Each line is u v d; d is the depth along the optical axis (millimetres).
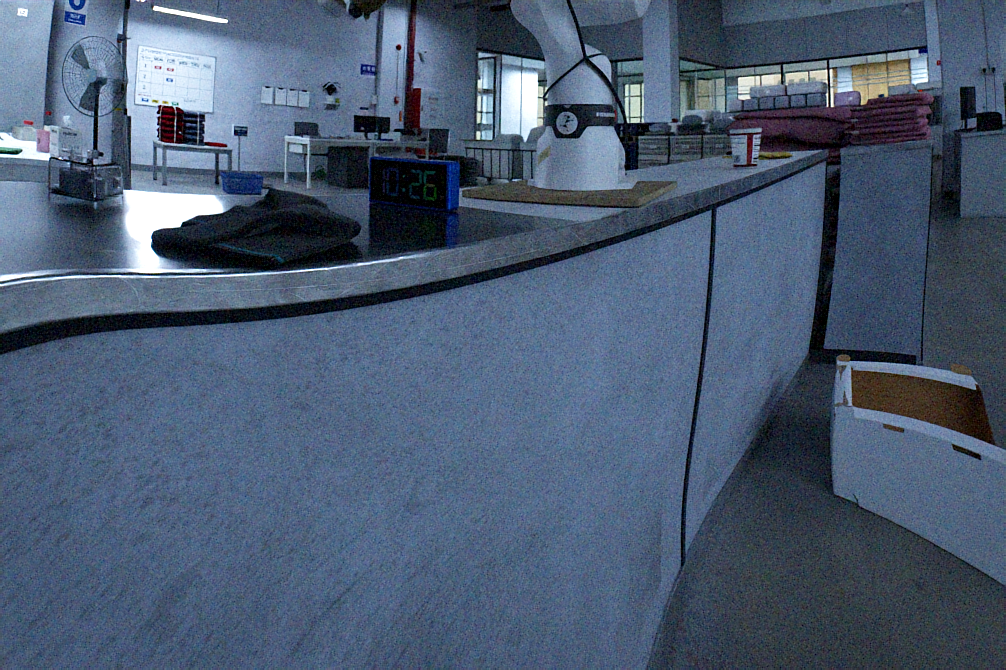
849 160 1926
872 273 1747
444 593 427
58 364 250
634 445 740
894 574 890
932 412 1216
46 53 2912
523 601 508
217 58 8769
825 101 10380
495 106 13885
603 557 644
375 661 369
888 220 1762
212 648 290
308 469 354
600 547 641
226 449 311
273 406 350
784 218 1439
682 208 884
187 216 524
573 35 1036
